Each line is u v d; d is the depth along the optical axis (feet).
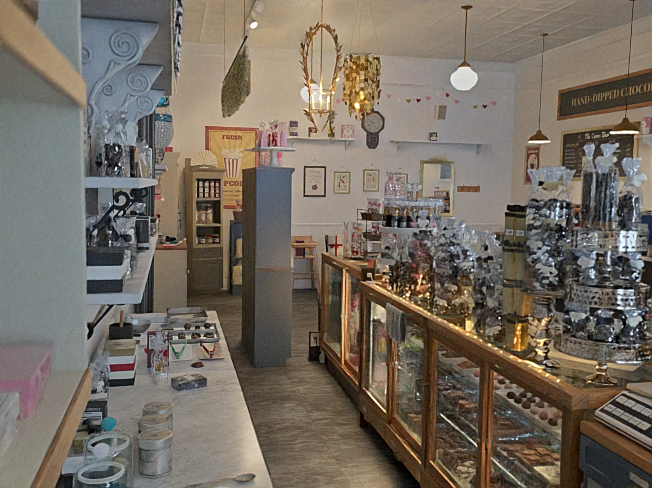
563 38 29.088
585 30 27.635
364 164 33.925
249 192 20.157
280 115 32.691
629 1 23.356
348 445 13.608
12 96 2.191
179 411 7.051
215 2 24.067
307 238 33.033
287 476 12.142
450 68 34.472
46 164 2.346
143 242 8.489
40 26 2.303
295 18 26.176
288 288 19.132
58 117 2.341
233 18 26.372
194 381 7.794
